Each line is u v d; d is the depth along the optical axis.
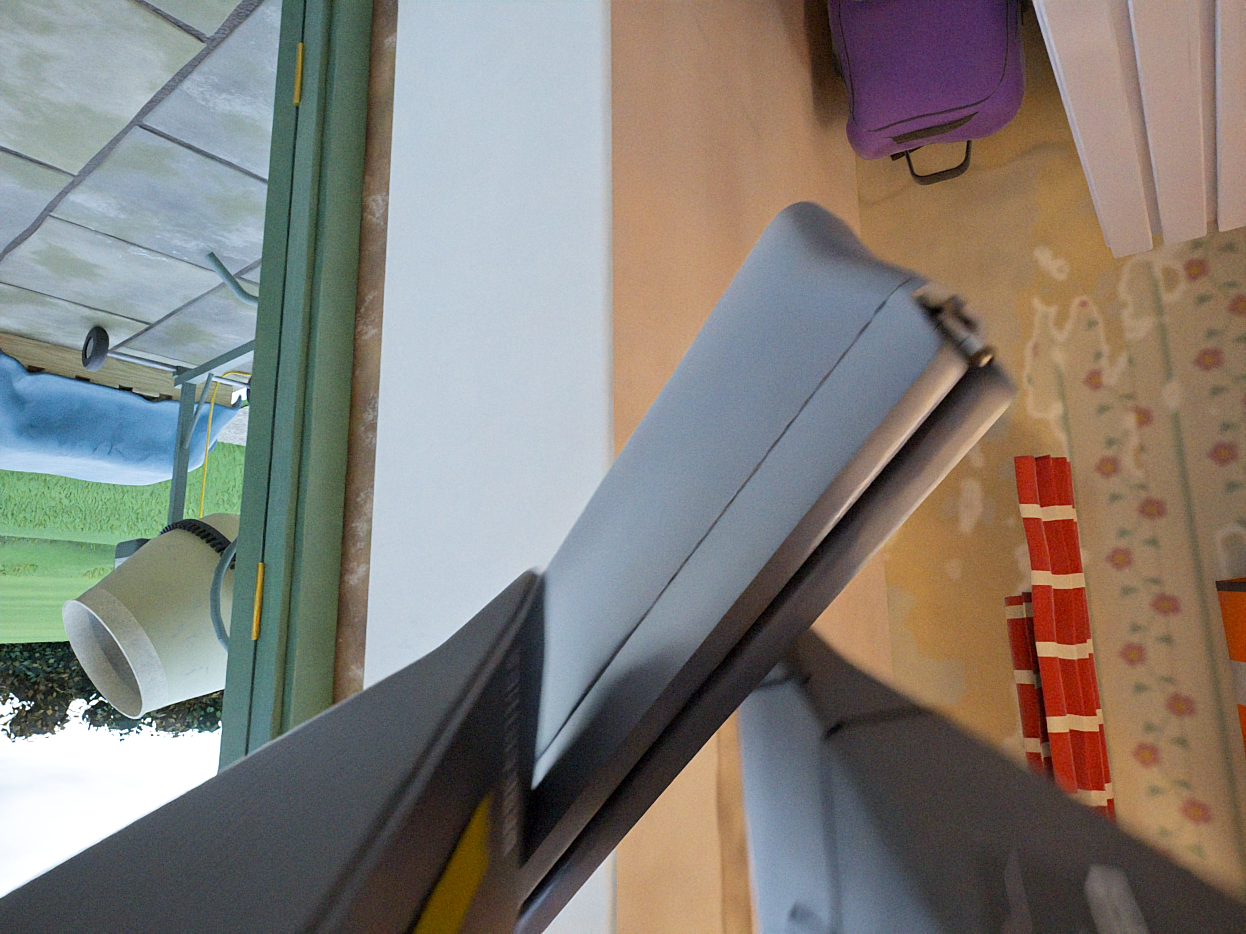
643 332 0.827
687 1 0.997
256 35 1.460
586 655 0.100
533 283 0.872
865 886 0.051
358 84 1.150
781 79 1.203
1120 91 0.481
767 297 0.099
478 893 0.068
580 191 0.845
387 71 1.142
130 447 3.245
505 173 0.932
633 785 0.080
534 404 0.843
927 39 1.119
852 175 1.402
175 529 2.502
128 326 2.810
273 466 1.070
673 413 0.114
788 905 0.071
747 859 0.853
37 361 2.926
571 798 0.082
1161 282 1.097
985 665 1.167
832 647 0.076
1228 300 1.046
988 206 1.262
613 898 0.691
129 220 2.100
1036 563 1.023
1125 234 0.653
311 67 1.142
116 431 3.194
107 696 2.428
